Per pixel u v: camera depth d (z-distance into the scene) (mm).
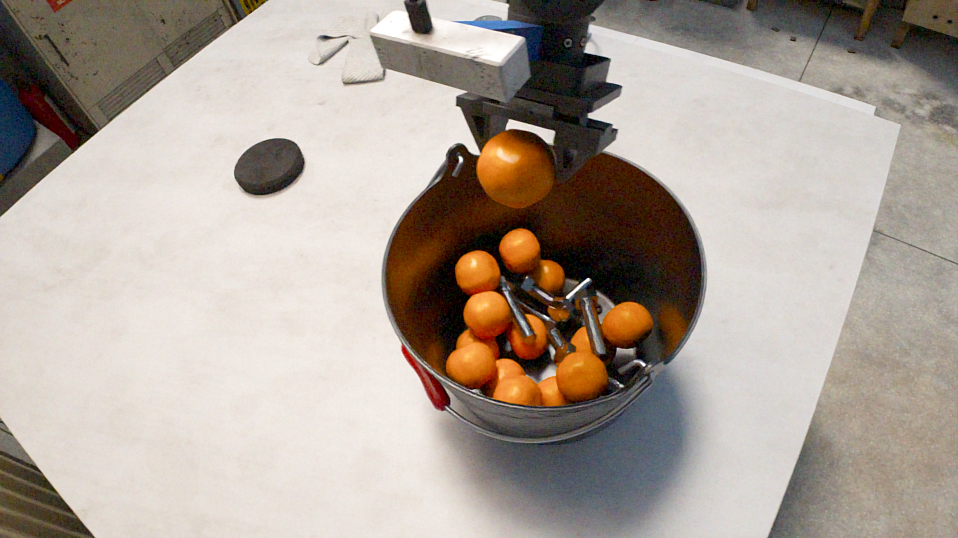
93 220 1024
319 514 673
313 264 898
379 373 774
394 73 1167
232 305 870
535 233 774
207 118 1159
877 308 1632
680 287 606
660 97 1031
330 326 827
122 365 829
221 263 922
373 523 661
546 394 664
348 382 772
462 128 1044
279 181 990
